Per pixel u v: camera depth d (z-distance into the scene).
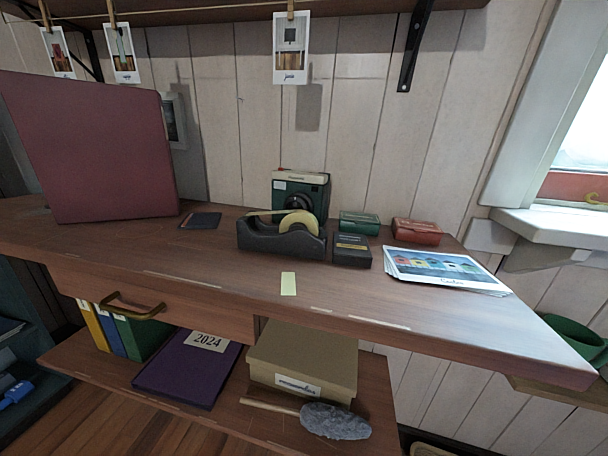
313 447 0.461
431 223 0.453
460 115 0.410
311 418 0.472
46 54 0.569
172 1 0.381
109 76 0.549
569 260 0.345
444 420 0.722
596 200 0.477
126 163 0.415
